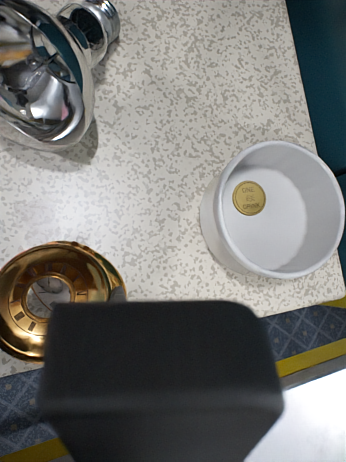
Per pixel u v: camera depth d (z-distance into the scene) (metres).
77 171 0.215
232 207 0.231
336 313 1.240
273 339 1.174
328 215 0.220
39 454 0.195
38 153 0.211
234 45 0.250
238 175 0.234
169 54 0.238
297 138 0.254
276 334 1.178
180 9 0.244
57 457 0.187
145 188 0.224
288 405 0.200
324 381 0.207
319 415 0.204
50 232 0.208
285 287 0.239
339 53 0.250
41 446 0.205
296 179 0.236
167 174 0.228
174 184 0.229
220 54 0.247
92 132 0.220
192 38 0.243
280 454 0.196
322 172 0.213
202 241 0.229
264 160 0.230
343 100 0.253
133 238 0.218
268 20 0.259
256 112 0.248
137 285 0.216
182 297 0.221
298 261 0.224
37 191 0.208
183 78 0.238
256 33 0.256
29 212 0.206
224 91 0.244
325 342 1.217
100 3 0.203
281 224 0.238
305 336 1.202
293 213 0.241
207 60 0.244
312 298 0.242
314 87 0.281
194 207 0.230
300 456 0.199
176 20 0.242
